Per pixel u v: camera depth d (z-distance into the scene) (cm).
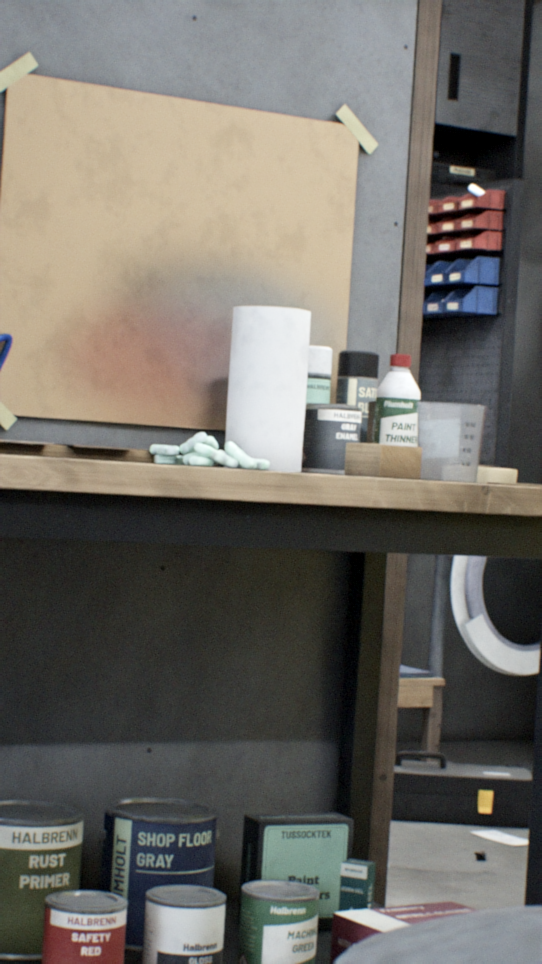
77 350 300.4
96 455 286.1
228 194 311.7
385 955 117.1
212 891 263.0
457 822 509.0
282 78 316.6
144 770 309.3
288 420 273.2
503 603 679.2
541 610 687.0
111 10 302.1
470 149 662.8
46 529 236.1
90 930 248.9
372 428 306.3
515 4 633.0
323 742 324.7
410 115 328.8
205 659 313.7
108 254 302.2
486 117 629.2
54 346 298.5
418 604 662.6
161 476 239.4
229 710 316.1
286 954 262.6
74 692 303.2
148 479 238.6
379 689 329.2
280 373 272.4
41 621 300.1
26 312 296.2
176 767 312.0
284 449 273.0
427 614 664.4
